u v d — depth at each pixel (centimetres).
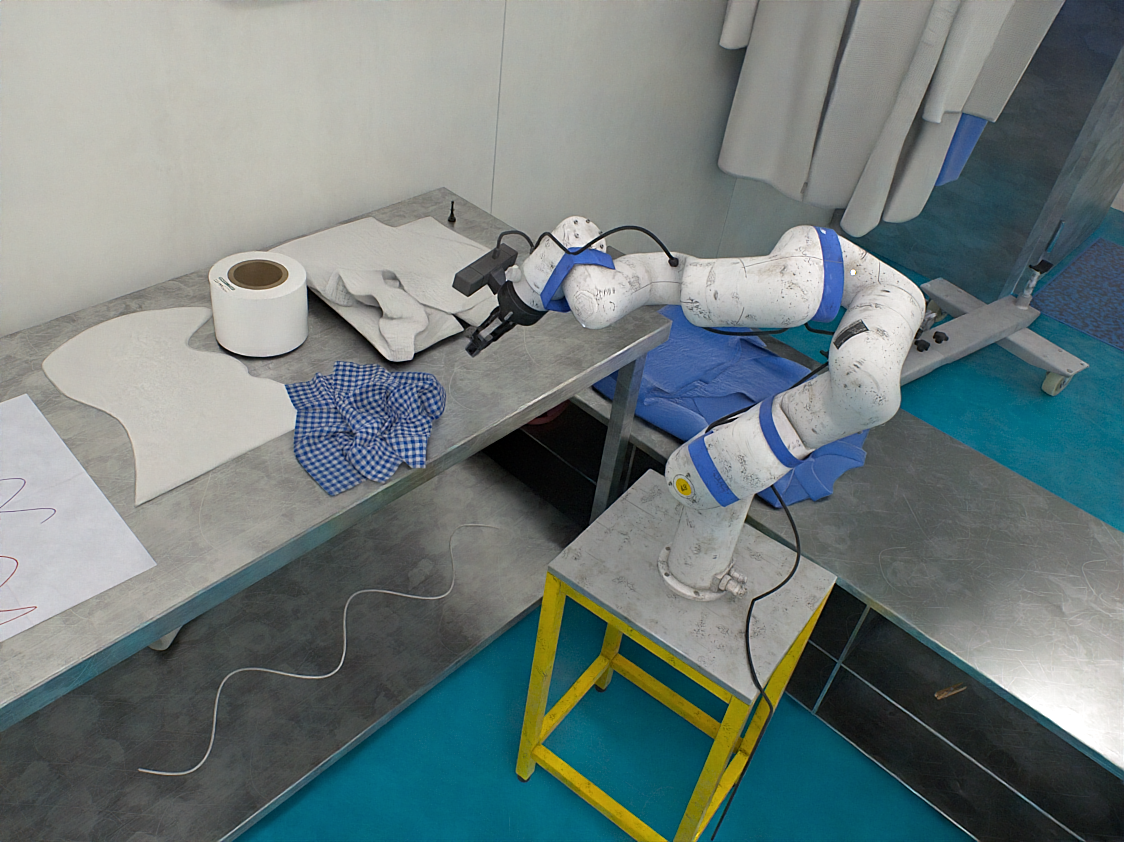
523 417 149.1
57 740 163.4
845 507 194.6
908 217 253.2
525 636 215.7
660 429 207.5
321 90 170.9
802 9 225.7
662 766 194.3
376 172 190.9
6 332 150.3
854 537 188.0
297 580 196.1
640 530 154.2
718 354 230.2
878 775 198.3
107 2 135.8
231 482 127.5
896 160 228.8
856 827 188.7
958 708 184.5
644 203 274.0
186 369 144.6
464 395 147.7
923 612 174.7
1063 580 185.3
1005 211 339.4
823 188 241.5
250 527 121.7
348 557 202.4
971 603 177.8
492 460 231.4
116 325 151.2
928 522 193.9
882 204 235.8
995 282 352.7
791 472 199.8
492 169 216.8
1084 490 279.6
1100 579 186.7
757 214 334.6
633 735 199.1
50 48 133.4
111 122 145.3
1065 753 179.2
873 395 103.2
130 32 140.4
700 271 111.4
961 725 181.5
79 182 146.5
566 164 236.6
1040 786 173.1
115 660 108.5
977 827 185.7
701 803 151.4
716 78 267.8
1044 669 167.5
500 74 202.6
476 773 188.5
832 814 190.3
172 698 172.1
